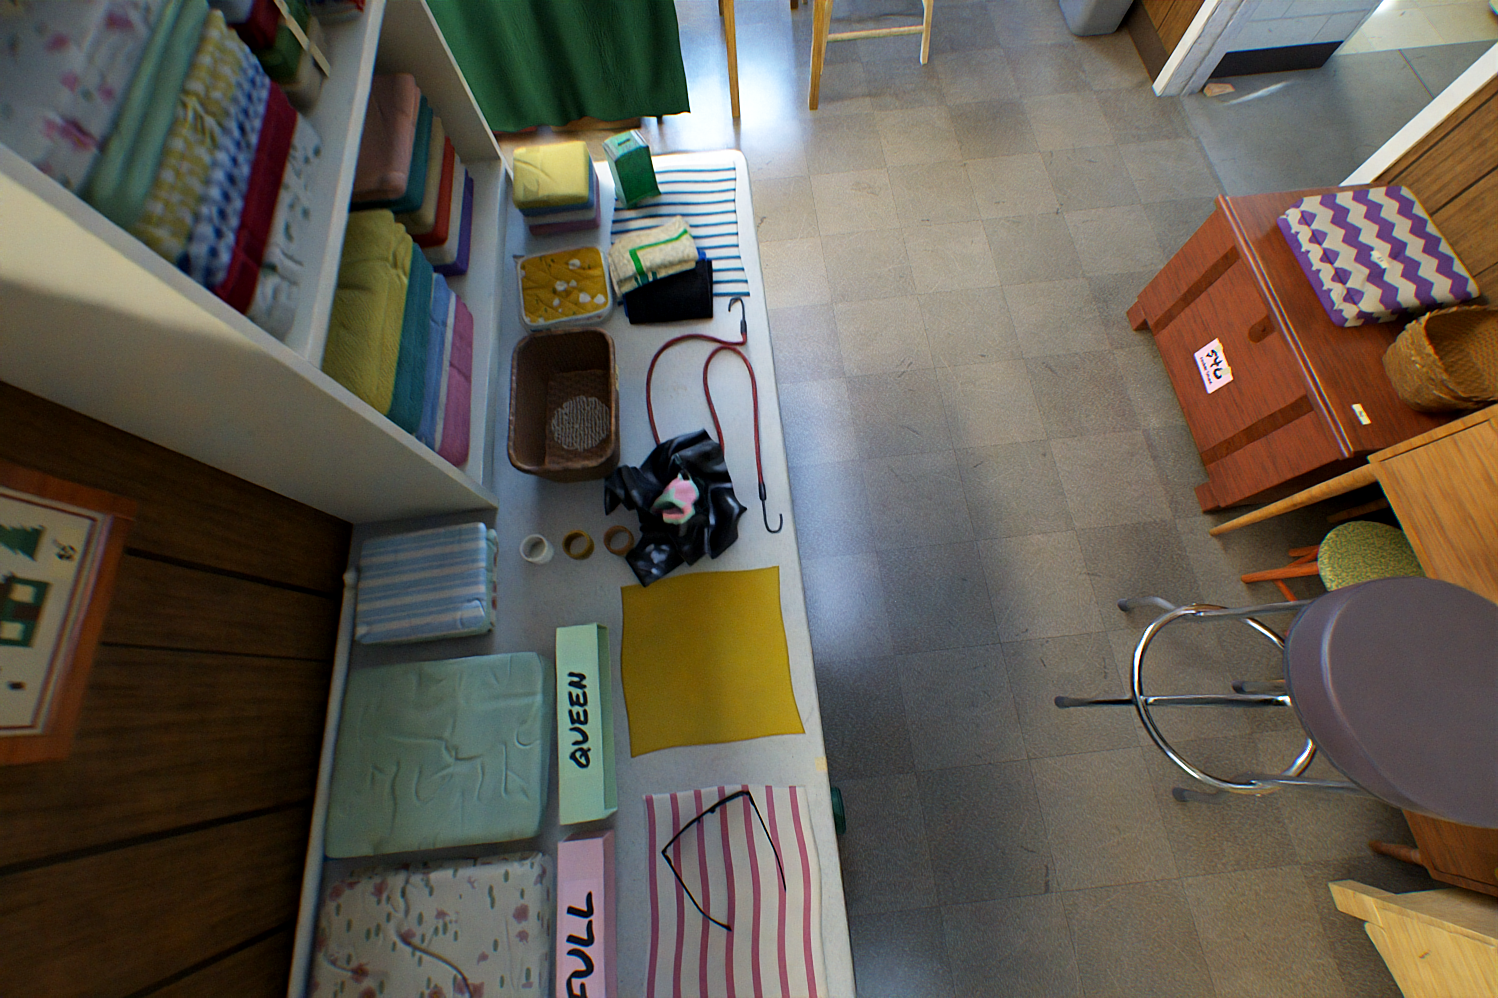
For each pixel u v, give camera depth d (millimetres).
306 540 868
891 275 2004
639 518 905
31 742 496
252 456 699
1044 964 1337
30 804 519
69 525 546
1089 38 2383
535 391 977
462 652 880
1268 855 1399
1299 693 897
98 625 555
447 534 887
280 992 745
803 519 1713
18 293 428
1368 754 817
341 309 727
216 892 677
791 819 792
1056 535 1679
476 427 937
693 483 887
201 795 672
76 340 480
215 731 697
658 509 908
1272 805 1435
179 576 674
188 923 642
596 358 1006
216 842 683
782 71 2360
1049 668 1556
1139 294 1853
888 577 1649
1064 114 2242
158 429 621
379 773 778
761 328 1064
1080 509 1704
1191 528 1676
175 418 605
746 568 913
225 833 695
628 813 801
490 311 1013
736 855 780
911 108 2272
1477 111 1326
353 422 650
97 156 420
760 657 866
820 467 1768
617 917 760
